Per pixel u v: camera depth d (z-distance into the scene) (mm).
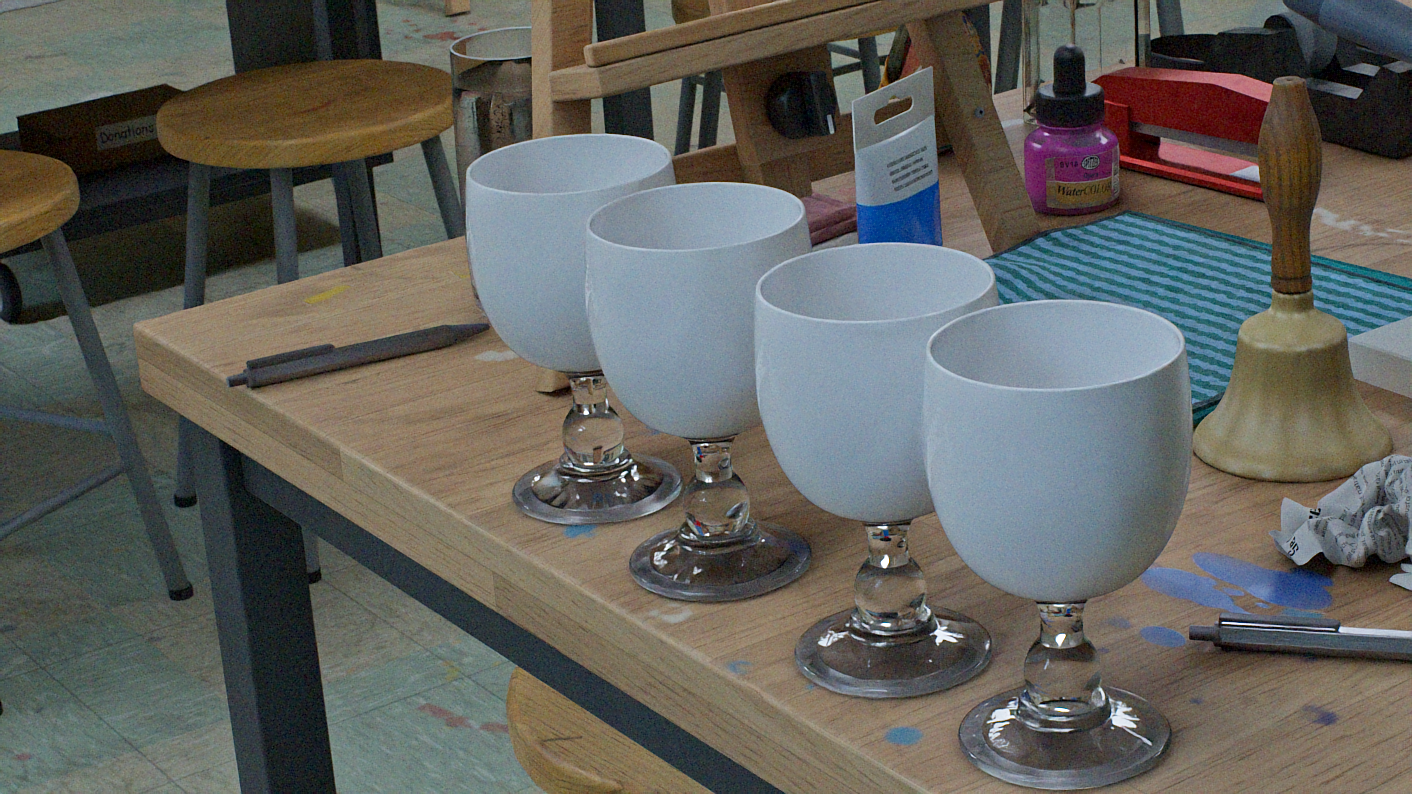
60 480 3235
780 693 1017
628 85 1266
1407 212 1475
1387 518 1075
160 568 2986
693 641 1061
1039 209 1514
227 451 1449
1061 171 1498
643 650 1084
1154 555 920
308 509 1397
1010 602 1074
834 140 1363
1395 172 1540
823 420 965
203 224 3011
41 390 3517
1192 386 1249
